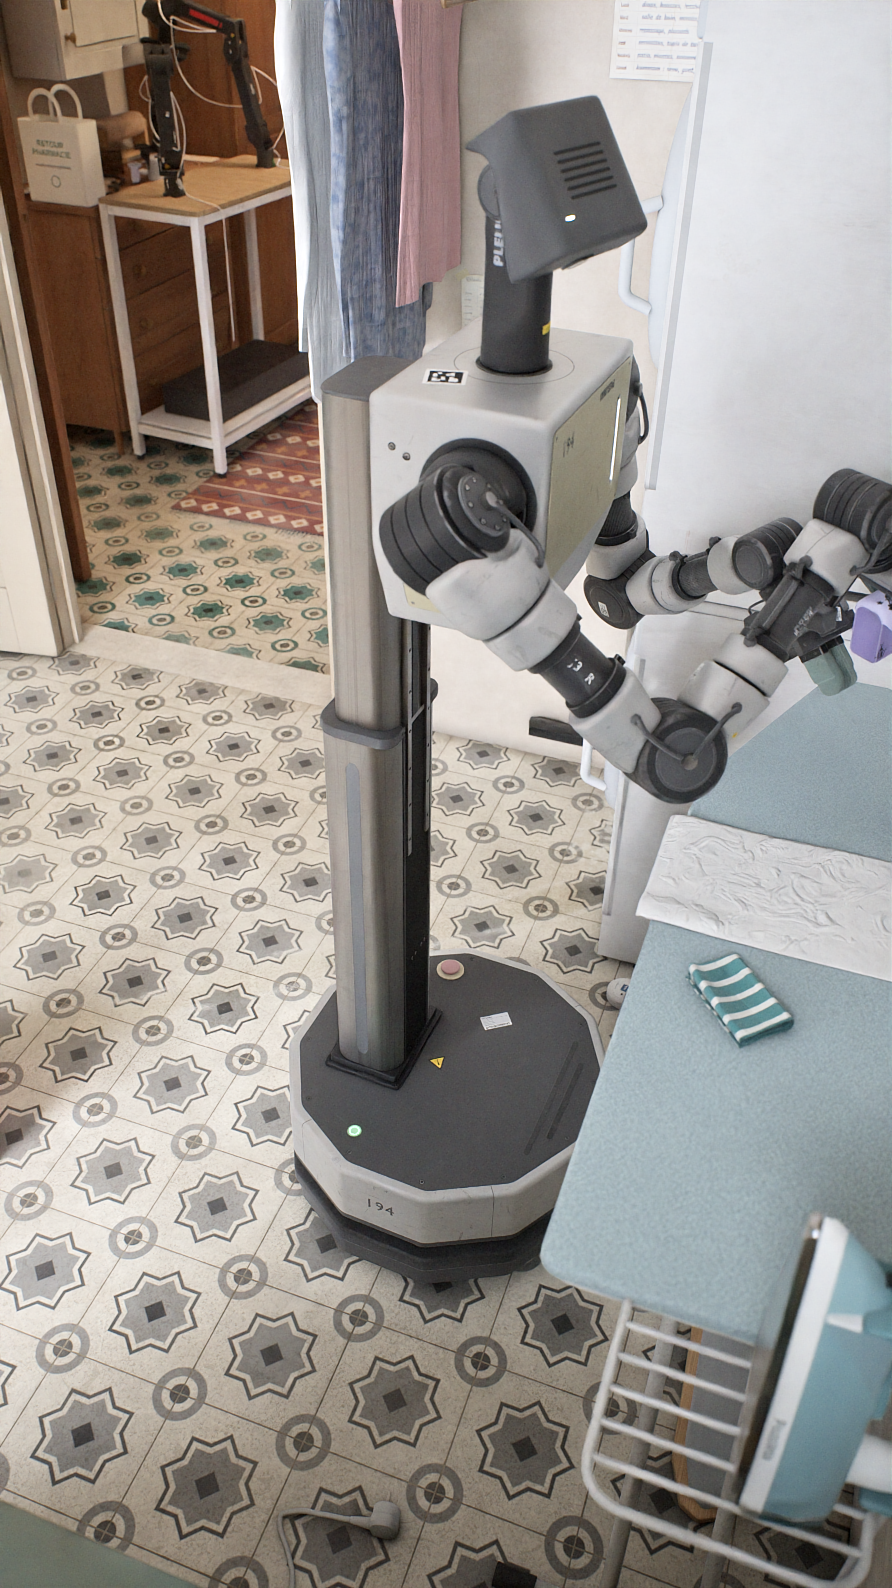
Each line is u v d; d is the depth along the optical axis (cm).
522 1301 193.0
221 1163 212.0
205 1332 187.8
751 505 187.0
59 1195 206.3
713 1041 121.1
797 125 156.4
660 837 229.3
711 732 122.7
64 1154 212.8
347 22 184.3
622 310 241.4
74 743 310.3
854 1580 84.1
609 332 244.7
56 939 254.6
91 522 412.0
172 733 314.8
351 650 149.4
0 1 400.5
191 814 288.5
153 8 422.5
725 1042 121.1
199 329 481.1
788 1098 115.7
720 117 158.8
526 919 262.4
